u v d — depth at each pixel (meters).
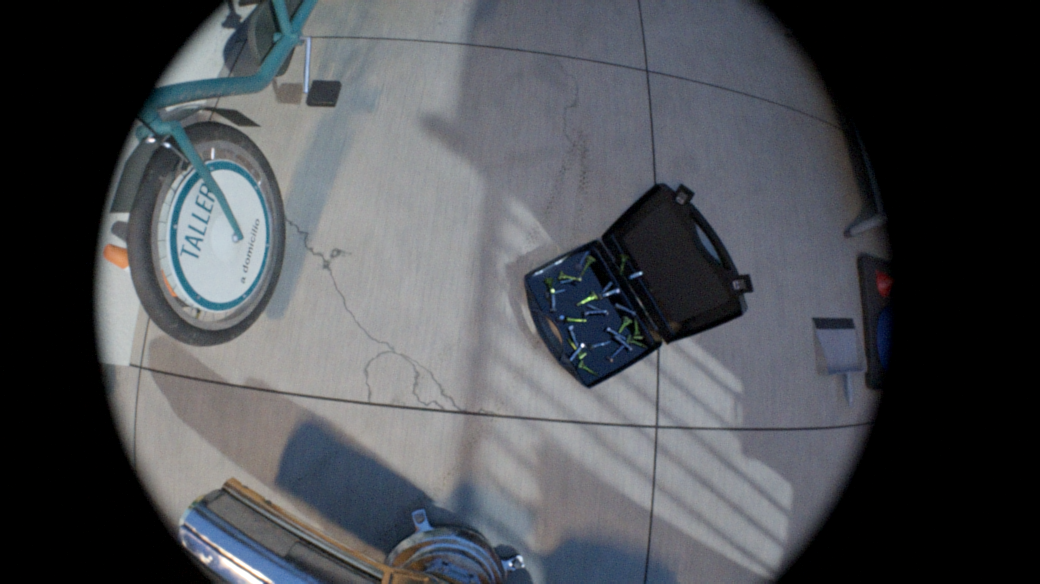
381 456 0.995
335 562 0.670
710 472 1.036
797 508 1.021
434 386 1.045
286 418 0.999
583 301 1.101
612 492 1.011
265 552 0.600
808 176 1.294
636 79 1.326
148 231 0.566
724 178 1.256
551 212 1.182
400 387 1.038
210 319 1.042
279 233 1.048
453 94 1.257
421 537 0.898
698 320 0.959
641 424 1.057
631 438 1.046
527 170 1.209
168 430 0.961
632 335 1.090
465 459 1.008
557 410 1.051
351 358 1.047
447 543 0.895
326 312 1.070
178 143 0.578
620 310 1.109
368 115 1.219
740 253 1.196
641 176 1.232
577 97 1.286
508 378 1.062
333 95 0.979
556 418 1.046
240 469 0.958
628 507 1.004
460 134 1.223
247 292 0.920
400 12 1.333
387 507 0.967
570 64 1.319
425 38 1.308
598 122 1.268
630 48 1.361
